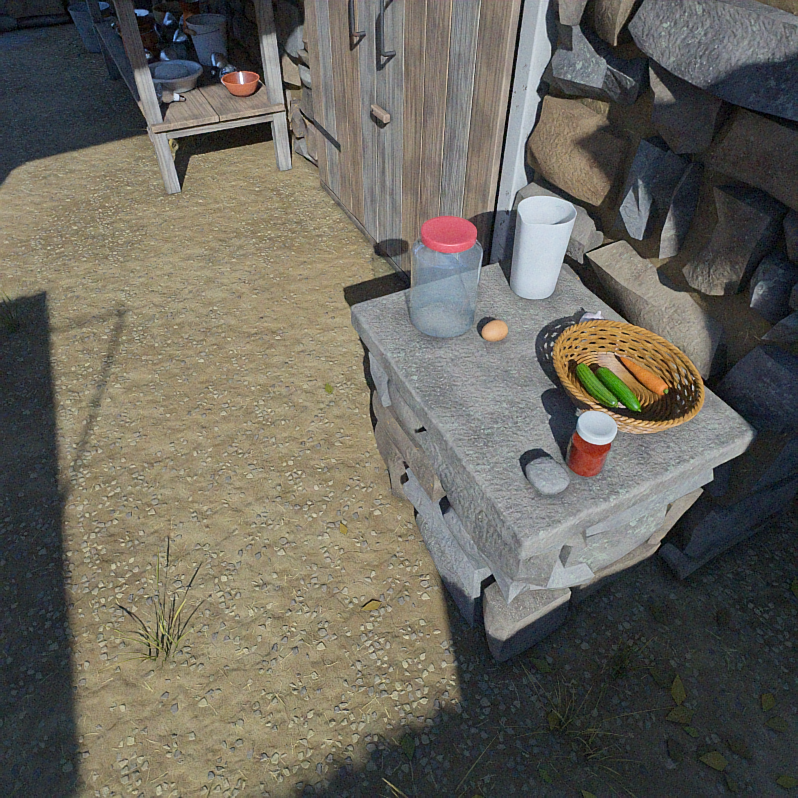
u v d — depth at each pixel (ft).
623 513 3.735
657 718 4.221
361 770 3.981
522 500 3.250
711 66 3.244
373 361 4.762
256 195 9.284
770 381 3.574
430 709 4.244
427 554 5.080
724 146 3.407
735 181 3.513
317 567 4.986
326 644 4.550
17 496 5.433
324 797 3.874
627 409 3.708
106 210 8.920
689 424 3.643
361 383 6.480
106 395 6.313
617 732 4.157
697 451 3.499
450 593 4.836
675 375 3.802
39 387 6.382
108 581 4.879
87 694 4.286
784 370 3.467
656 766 4.017
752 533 5.120
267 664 4.443
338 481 5.588
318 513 5.346
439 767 3.998
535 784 3.938
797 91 2.970
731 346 3.898
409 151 6.479
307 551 5.086
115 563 4.989
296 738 4.108
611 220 4.486
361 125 7.390
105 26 11.685
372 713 4.222
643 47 3.596
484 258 5.870
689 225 3.884
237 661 4.456
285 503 5.415
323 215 8.894
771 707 4.258
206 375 6.537
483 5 4.648
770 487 4.562
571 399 3.730
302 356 6.765
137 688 4.318
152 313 7.263
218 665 4.434
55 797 3.857
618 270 4.373
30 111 11.409
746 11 3.053
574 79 4.193
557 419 3.658
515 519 3.167
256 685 4.341
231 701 4.265
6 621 4.642
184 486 5.529
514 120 4.879
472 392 3.808
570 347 4.116
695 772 3.996
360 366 6.663
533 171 5.169
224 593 4.820
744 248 3.393
